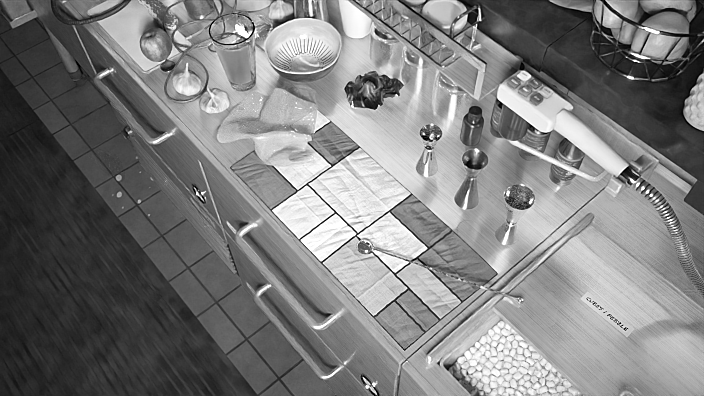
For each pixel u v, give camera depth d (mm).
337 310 1180
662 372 1030
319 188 1254
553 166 1229
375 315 1111
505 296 1106
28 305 1989
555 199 1232
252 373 1865
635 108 967
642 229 1193
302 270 1214
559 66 1038
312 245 1187
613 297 1101
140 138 1785
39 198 2203
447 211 1223
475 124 1253
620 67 1009
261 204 1240
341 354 1361
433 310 1114
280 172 1277
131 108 1642
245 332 1933
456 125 1335
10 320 1965
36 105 2439
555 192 1241
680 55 978
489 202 1232
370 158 1292
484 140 1312
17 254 2089
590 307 1092
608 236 1174
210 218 1646
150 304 1984
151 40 1395
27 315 1973
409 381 1077
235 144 1320
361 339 1171
